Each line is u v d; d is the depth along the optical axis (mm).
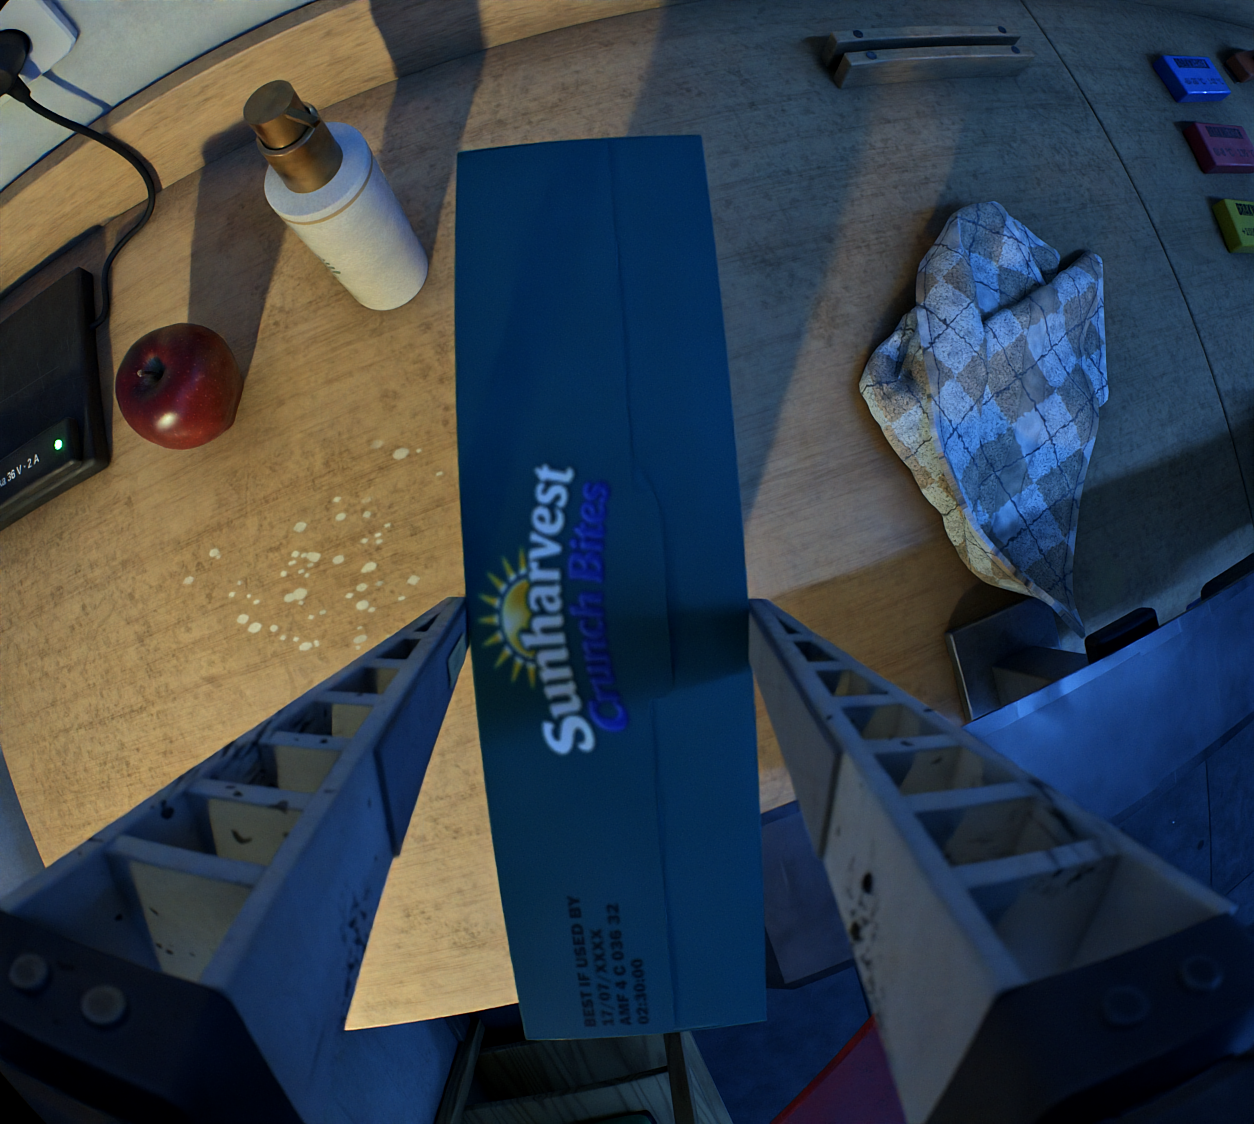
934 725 94
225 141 427
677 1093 911
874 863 74
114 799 421
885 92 470
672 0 457
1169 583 466
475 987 430
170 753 425
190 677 429
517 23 437
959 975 51
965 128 472
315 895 62
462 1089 1038
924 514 457
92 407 414
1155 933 53
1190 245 482
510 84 456
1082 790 294
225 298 440
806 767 102
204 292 439
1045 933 62
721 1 467
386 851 88
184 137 397
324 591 437
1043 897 60
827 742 92
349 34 380
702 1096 1016
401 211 375
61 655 423
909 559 455
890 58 435
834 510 454
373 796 84
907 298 463
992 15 481
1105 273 474
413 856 432
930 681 453
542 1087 1195
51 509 426
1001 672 429
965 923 53
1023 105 477
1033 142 476
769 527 452
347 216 318
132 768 423
